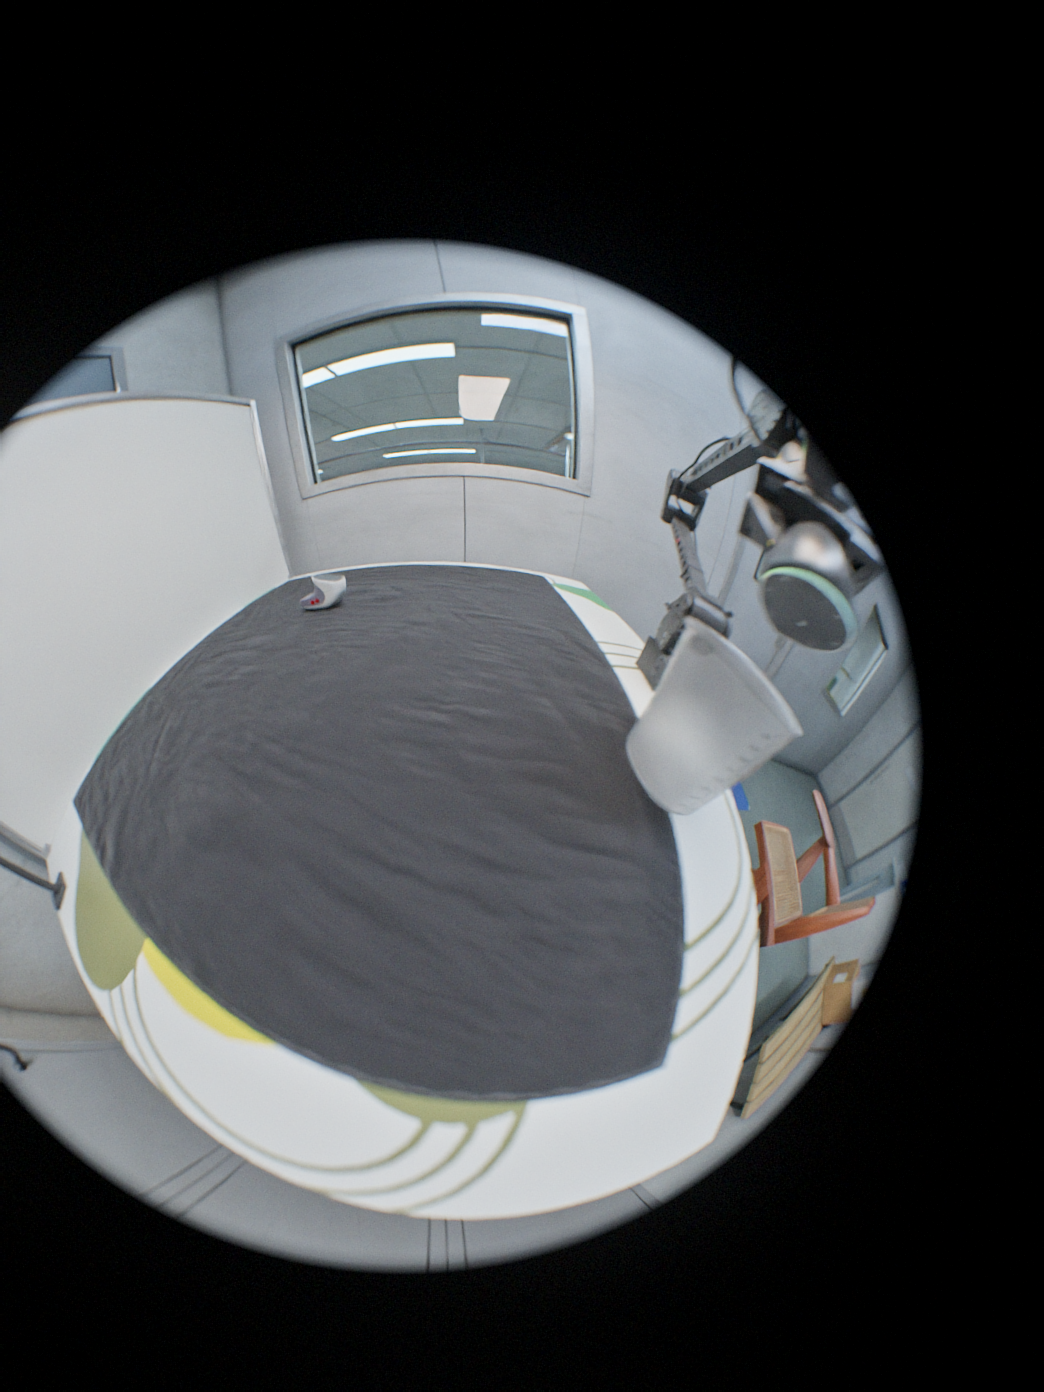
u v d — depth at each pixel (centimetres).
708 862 12.4
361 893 17.1
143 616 39.0
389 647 37.7
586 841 17.4
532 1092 5.3
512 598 50.7
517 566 83.4
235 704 33.5
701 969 6.4
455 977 12.8
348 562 97.1
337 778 23.7
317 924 15.7
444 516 73.0
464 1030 10.1
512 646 35.9
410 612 46.4
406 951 14.3
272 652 42.5
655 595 65.0
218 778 24.9
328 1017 11.1
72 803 24.7
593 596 57.7
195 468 26.2
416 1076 7.9
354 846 19.5
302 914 16.2
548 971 11.9
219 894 16.9
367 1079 7.7
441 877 17.5
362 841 19.7
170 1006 8.9
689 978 6.6
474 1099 5.9
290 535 85.6
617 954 11.1
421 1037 10.1
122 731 36.7
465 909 15.8
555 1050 7.5
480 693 29.3
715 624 13.7
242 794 23.3
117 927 12.5
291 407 28.2
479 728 25.9
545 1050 7.7
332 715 29.1
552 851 17.5
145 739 32.5
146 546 29.4
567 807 19.5
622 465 27.6
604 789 20.0
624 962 10.4
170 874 17.7
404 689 30.8
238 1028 9.4
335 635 42.8
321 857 19.1
